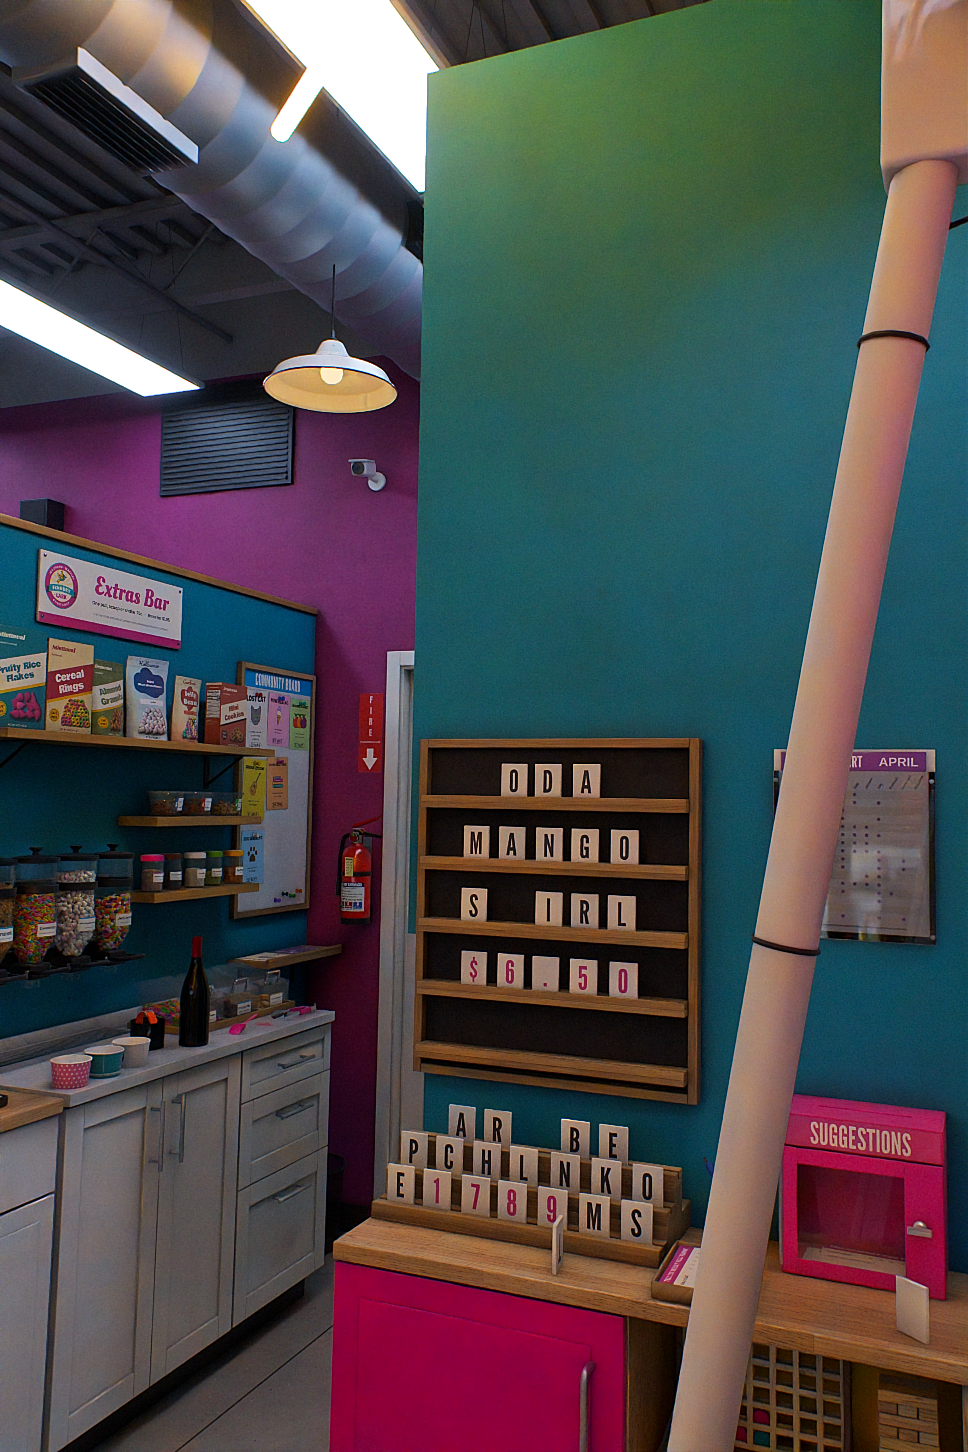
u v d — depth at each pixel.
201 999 3.274
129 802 3.604
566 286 2.097
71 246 4.964
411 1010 2.121
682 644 1.973
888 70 0.783
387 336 3.708
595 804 1.959
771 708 1.910
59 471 5.161
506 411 2.127
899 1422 1.623
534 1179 1.874
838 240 1.918
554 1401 1.660
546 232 2.119
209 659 3.978
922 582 1.833
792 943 0.774
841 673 0.773
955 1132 1.766
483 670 2.111
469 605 2.130
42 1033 3.247
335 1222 4.391
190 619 3.885
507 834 2.025
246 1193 3.404
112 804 3.534
